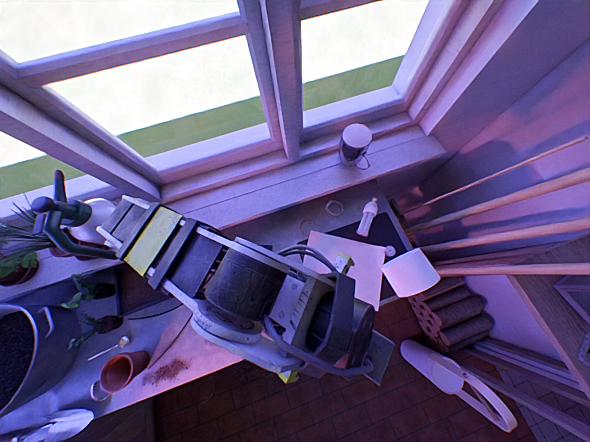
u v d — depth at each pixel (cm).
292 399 124.9
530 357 91.4
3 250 60.2
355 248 69.5
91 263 60.1
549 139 66.6
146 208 24.6
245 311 13.5
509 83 59.7
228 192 66.7
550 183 44.7
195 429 121.3
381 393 124.7
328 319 16.0
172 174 62.2
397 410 121.8
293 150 63.3
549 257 60.5
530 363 99.1
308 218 73.9
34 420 56.5
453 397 123.2
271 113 53.8
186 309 64.8
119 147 48.4
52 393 58.4
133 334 62.9
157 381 58.7
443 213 120.9
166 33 33.2
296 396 125.3
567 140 62.8
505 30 43.3
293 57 37.6
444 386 95.9
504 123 77.0
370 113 67.5
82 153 41.5
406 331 135.3
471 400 87.7
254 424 121.4
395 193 133.1
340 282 15.4
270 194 66.1
